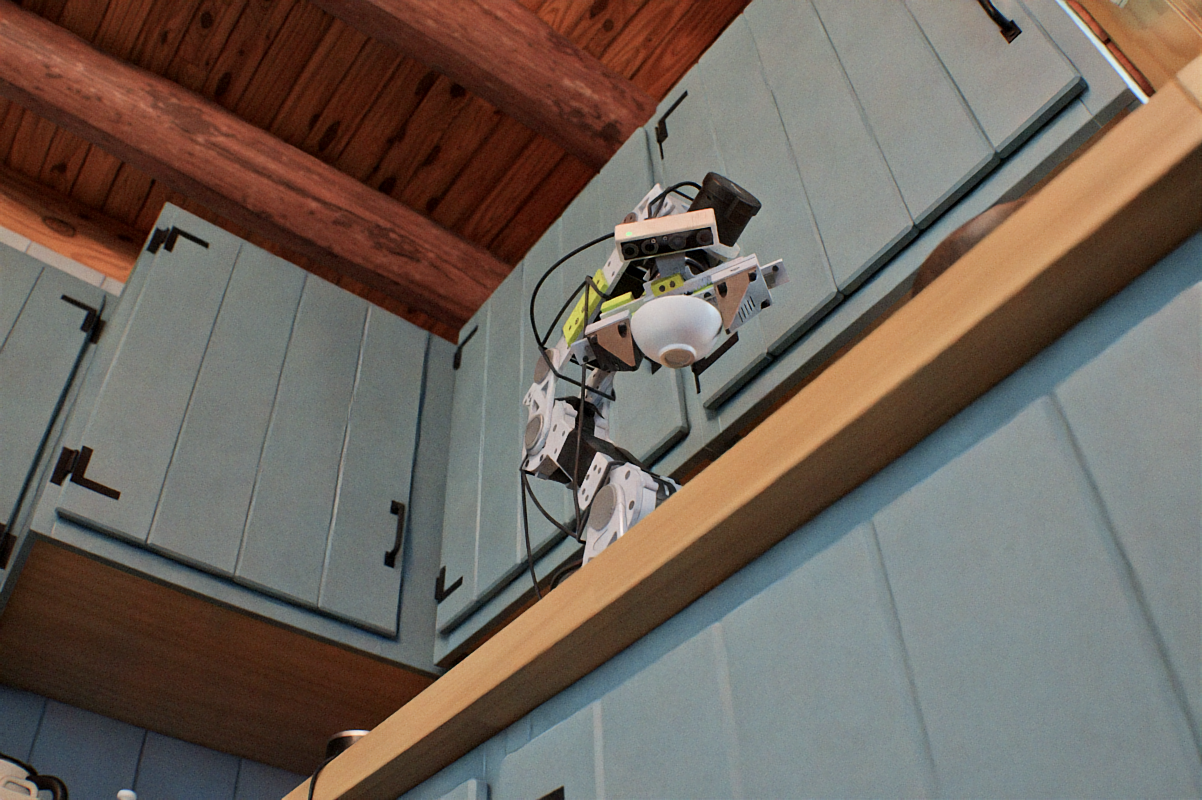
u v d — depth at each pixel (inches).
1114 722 14.39
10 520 62.40
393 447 72.18
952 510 18.92
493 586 59.11
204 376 65.12
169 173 87.73
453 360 83.31
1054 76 37.01
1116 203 17.18
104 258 97.05
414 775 33.36
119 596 59.31
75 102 82.36
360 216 93.46
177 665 65.42
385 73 90.72
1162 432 15.71
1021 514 17.52
